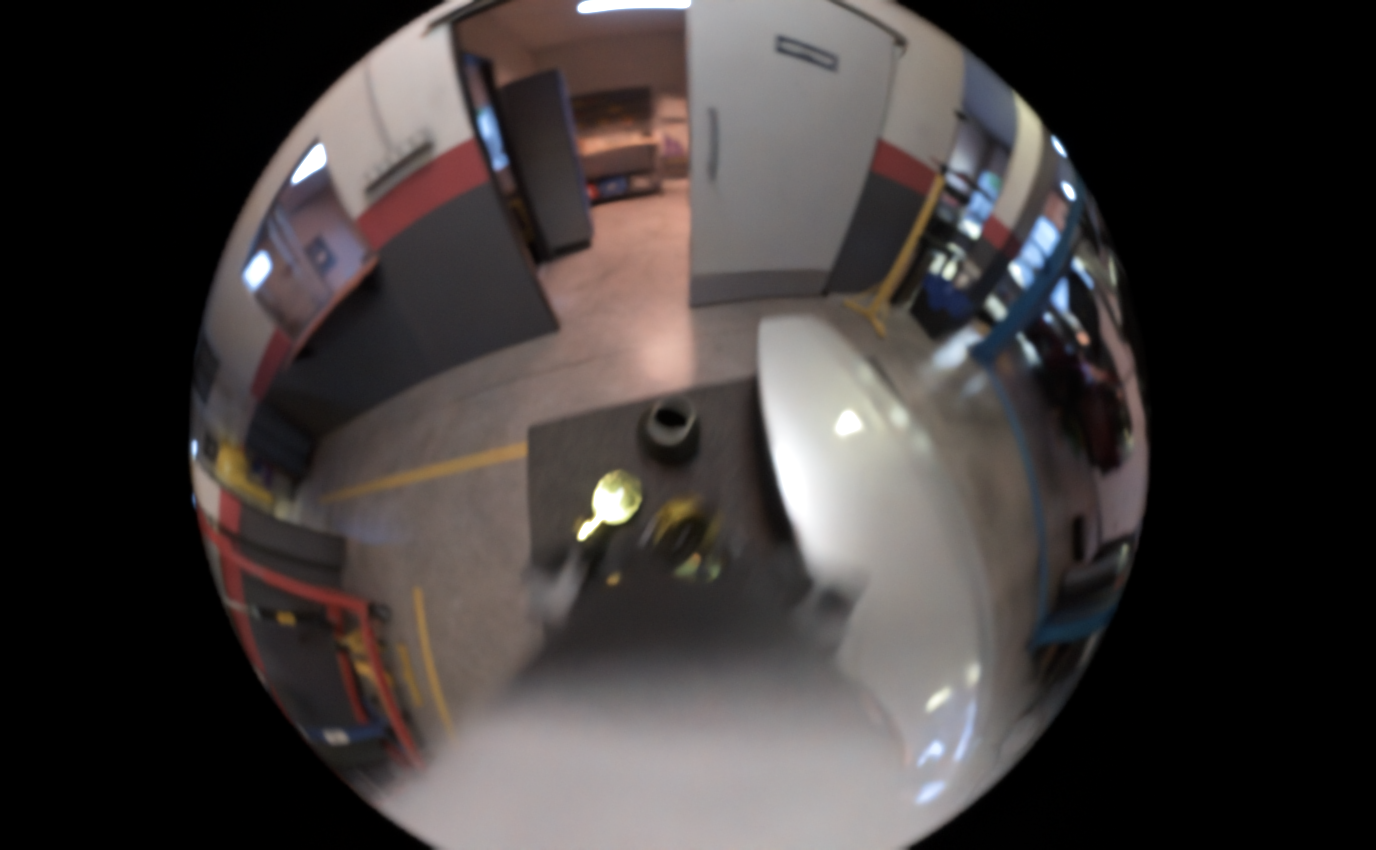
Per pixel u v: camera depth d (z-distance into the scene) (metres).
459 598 0.889
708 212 1.066
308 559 0.509
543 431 0.383
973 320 1.792
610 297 1.752
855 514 0.182
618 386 1.387
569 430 0.382
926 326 1.575
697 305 1.645
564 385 1.409
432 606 0.848
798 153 0.760
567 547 0.107
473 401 1.403
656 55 1.125
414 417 1.384
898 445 0.205
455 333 1.319
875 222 1.140
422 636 0.754
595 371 1.442
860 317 1.631
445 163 0.489
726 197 0.996
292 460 0.876
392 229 0.591
